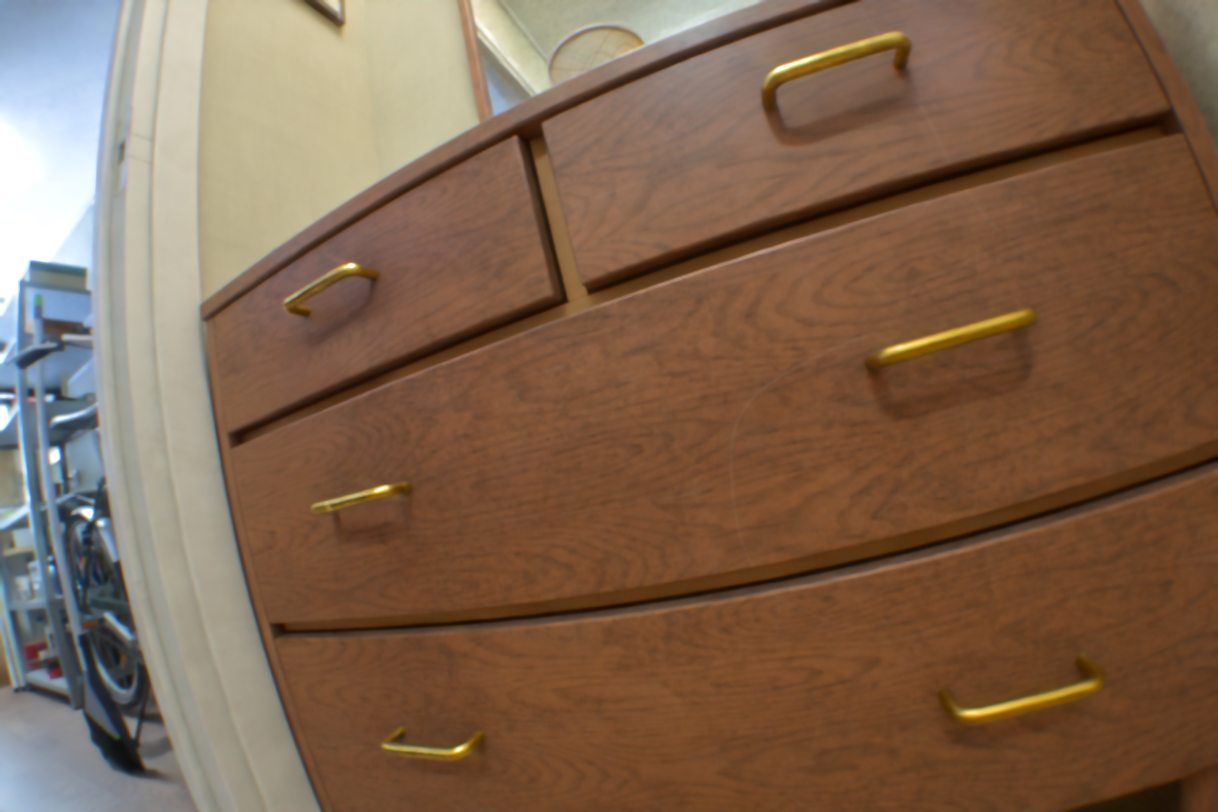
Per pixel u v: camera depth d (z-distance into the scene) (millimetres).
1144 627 220
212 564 420
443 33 823
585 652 326
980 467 254
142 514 386
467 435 353
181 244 459
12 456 2269
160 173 441
